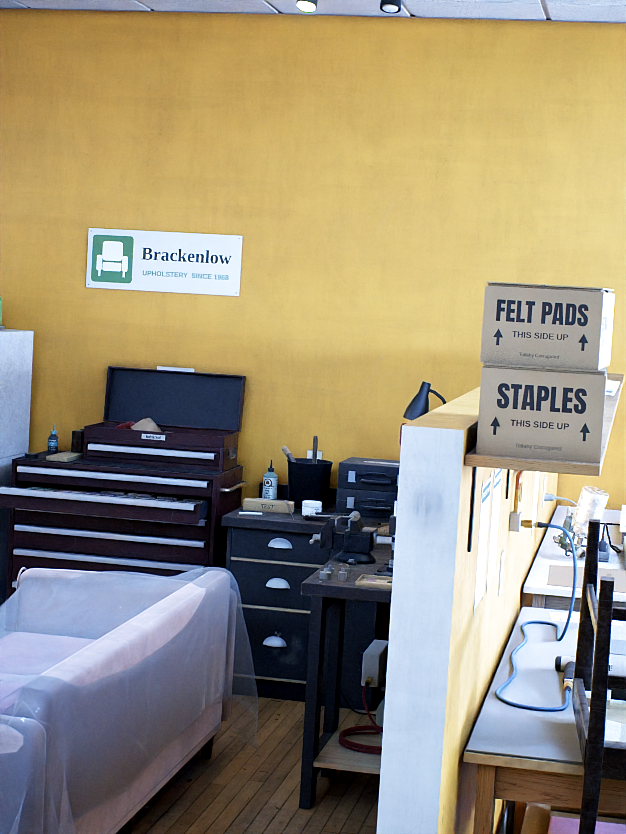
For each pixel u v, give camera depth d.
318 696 5.489
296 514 7.047
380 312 7.374
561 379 3.111
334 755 5.560
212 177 7.490
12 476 7.267
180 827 5.238
